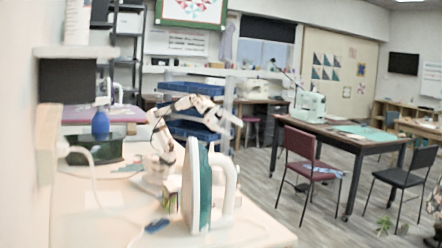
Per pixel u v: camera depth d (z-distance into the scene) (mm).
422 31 5753
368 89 6817
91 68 705
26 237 383
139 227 811
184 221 843
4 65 300
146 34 4525
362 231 2616
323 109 3376
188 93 2678
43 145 626
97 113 1404
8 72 325
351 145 2746
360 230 2635
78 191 972
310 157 2572
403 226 2535
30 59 518
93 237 727
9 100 337
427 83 5732
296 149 2738
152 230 800
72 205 872
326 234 2569
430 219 2795
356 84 6604
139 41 4514
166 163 1060
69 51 552
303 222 2781
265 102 4919
